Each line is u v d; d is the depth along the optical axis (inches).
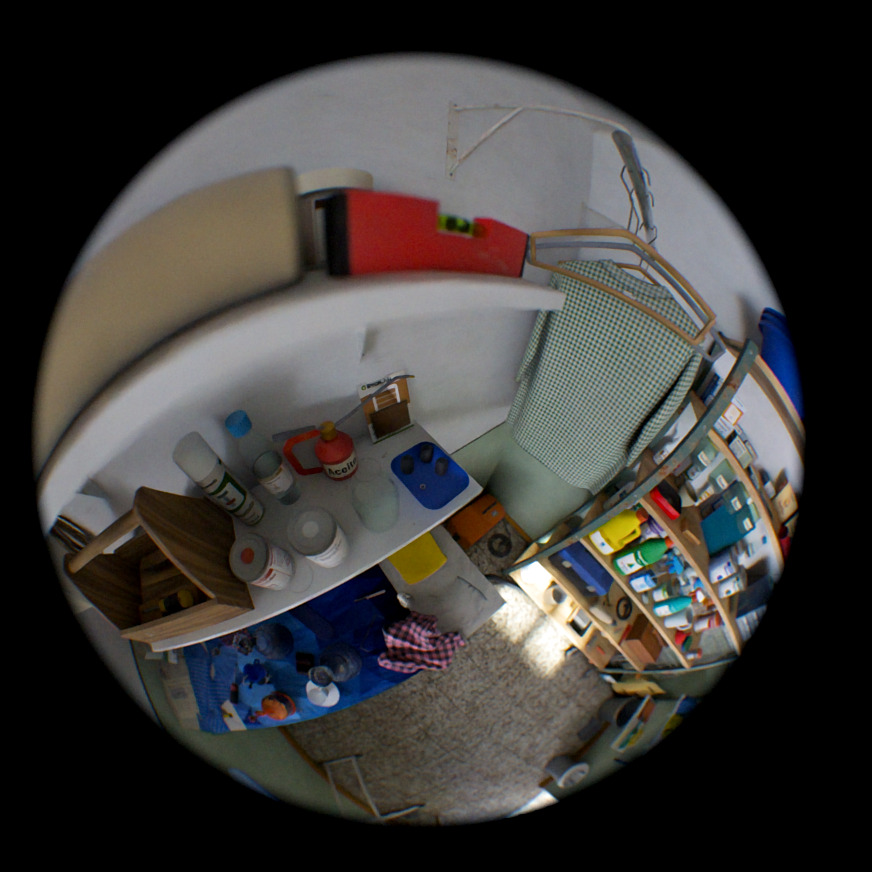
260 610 9.96
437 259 4.81
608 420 18.23
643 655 16.55
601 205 12.81
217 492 10.28
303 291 3.13
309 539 10.89
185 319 2.19
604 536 25.82
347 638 21.32
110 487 5.50
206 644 14.21
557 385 22.44
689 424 17.01
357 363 15.95
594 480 23.09
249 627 19.16
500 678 34.81
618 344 14.29
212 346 2.07
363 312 3.28
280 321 2.56
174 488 10.74
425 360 20.10
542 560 41.14
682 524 14.57
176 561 5.70
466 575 28.48
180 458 7.62
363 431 21.33
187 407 9.23
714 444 9.05
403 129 4.39
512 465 57.89
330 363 14.69
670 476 20.36
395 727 24.50
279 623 20.94
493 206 11.51
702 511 14.50
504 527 67.65
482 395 31.00
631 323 12.27
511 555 60.97
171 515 6.84
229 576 9.56
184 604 6.62
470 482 18.32
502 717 25.25
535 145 6.35
